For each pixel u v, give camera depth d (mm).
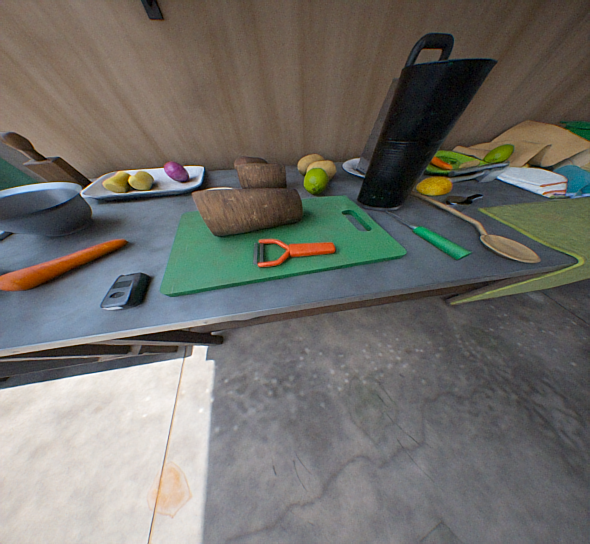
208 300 202
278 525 538
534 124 474
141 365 847
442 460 626
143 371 829
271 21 299
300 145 491
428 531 528
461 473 605
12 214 283
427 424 692
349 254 237
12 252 264
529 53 391
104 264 244
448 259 244
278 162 525
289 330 958
